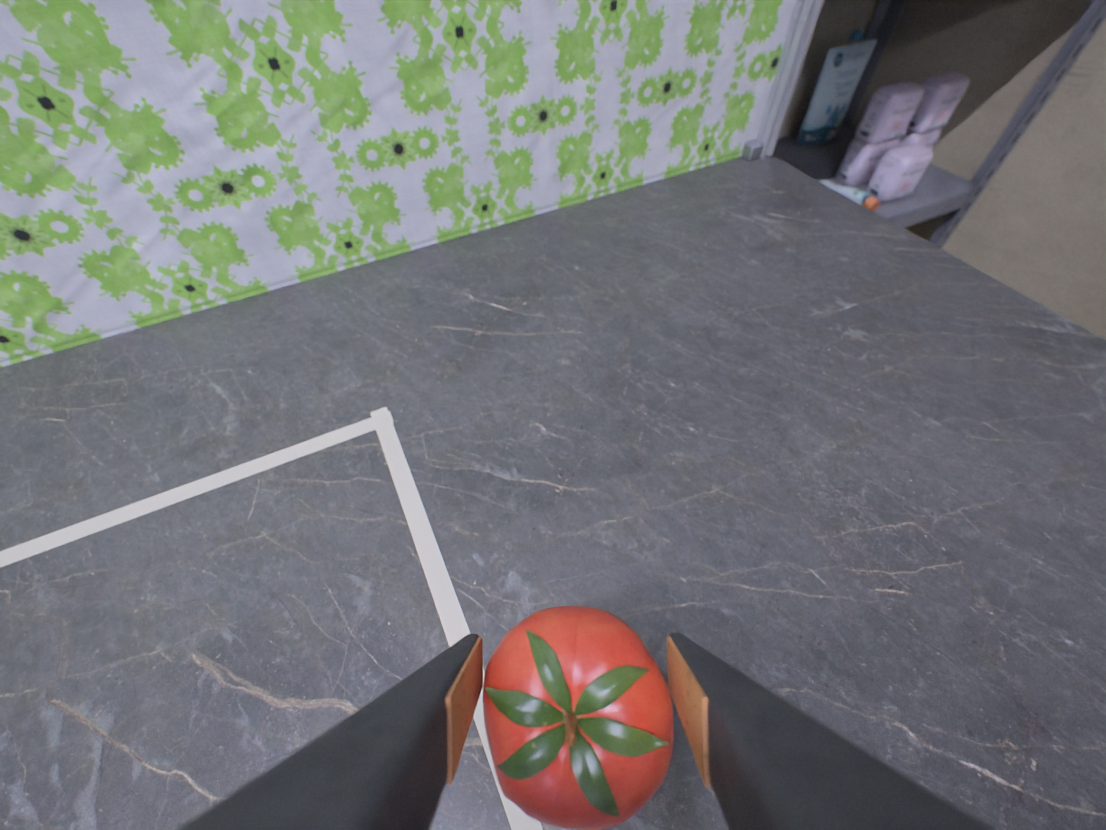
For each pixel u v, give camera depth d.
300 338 0.437
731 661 0.263
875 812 0.067
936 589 0.283
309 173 0.424
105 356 0.430
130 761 0.243
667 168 0.593
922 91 0.990
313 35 0.360
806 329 0.424
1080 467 0.331
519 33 0.418
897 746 0.237
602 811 0.116
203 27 0.331
